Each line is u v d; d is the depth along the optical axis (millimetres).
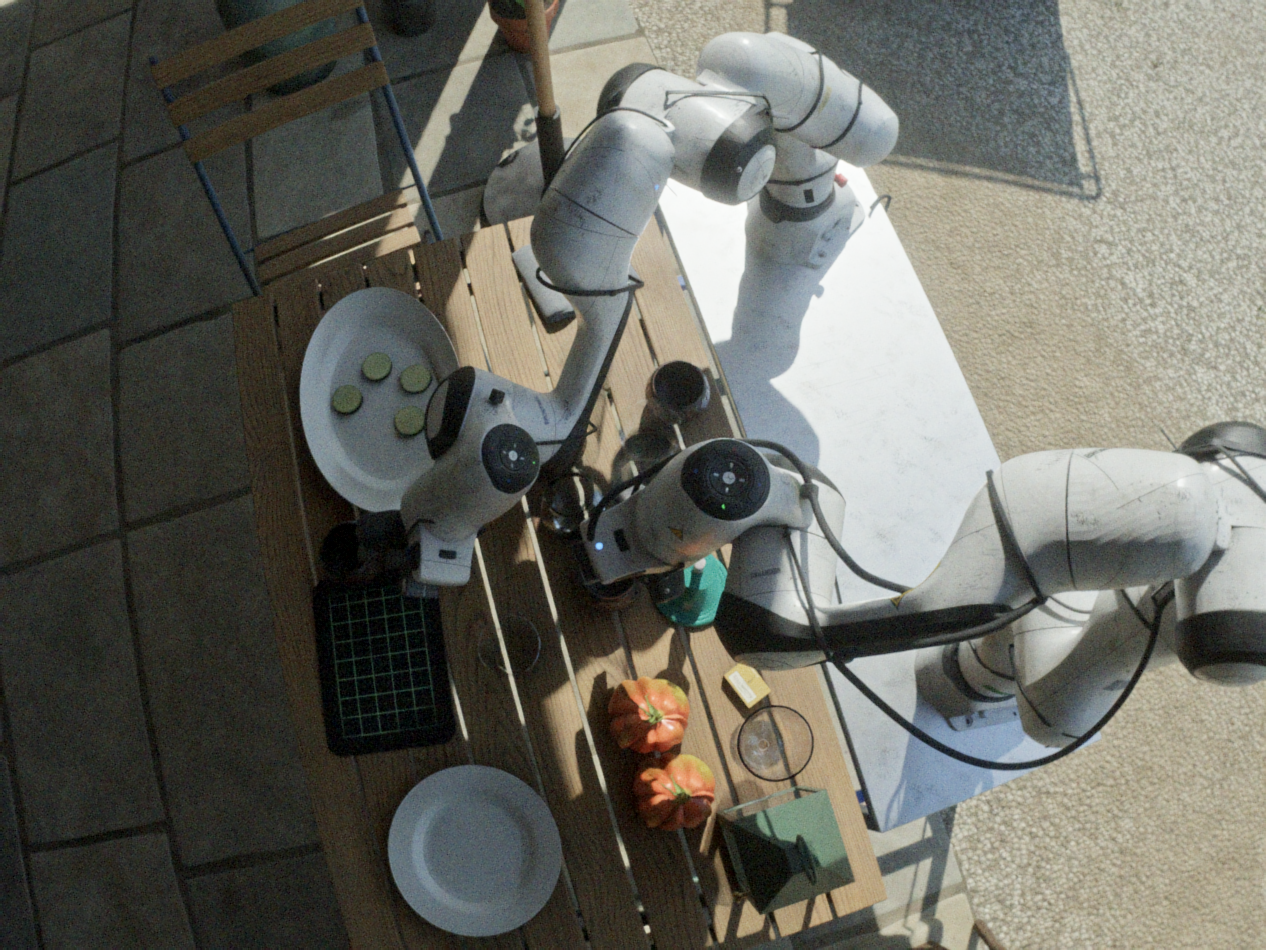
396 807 1037
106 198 2216
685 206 1464
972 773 1164
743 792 1046
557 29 2388
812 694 1086
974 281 2110
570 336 1246
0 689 1757
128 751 1724
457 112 2280
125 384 2018
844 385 1357
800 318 1394
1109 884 1634
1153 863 1643
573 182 834
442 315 1258
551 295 1246
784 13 2419
